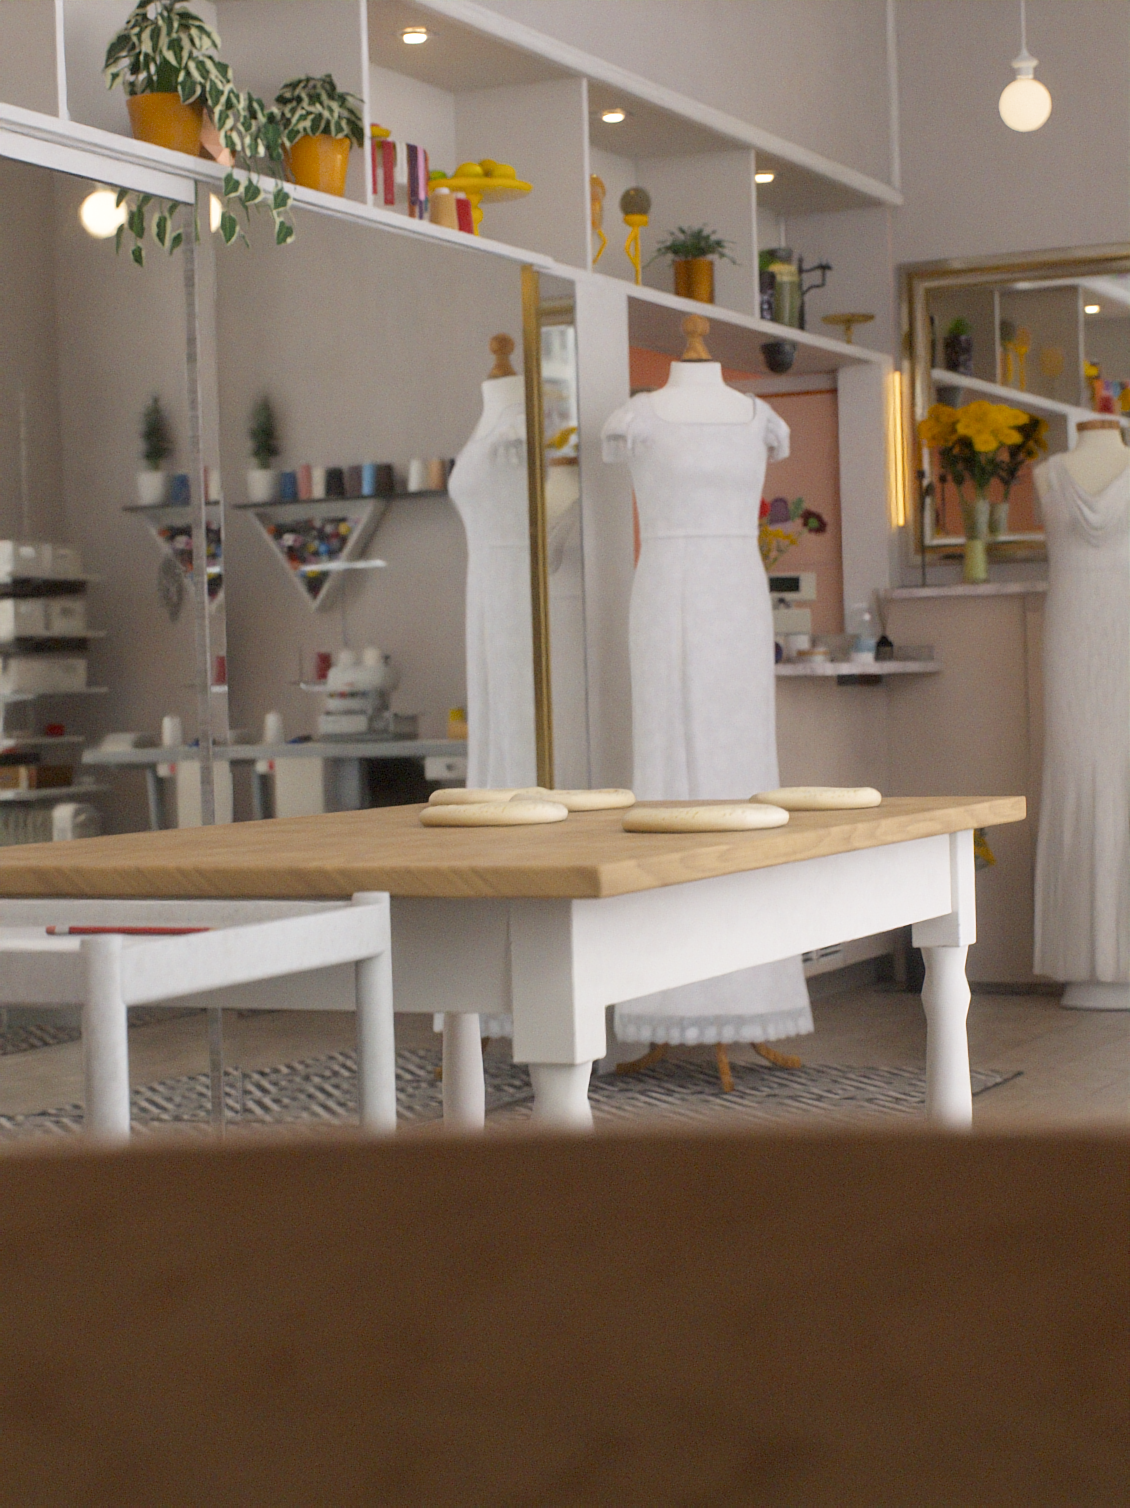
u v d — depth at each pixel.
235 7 5.875
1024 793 8.376
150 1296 0.561
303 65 5.810
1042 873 7.796
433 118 6.746
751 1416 0.560
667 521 6.412
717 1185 0.559
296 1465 0.563
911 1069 6.581
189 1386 0.562
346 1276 0.563
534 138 6.751
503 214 6.793
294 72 5.820
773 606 8.527
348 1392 0.563
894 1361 0.554
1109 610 7.662
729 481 6.403
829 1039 7.221
